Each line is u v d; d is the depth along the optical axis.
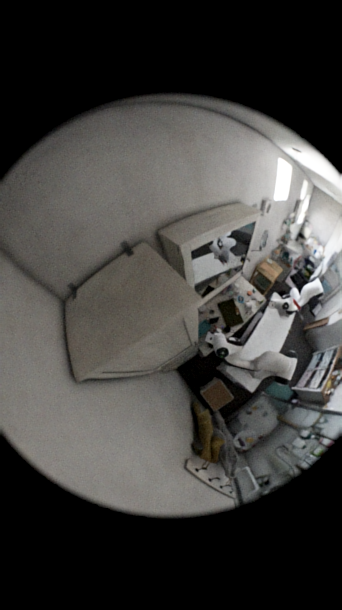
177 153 0.211
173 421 0.562
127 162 0.190
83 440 0.118
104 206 0.282
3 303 0.107
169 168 0.262
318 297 0.553
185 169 0.283
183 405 0.926
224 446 0.446
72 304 0.388
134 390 0.525
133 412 0.382
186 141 0.165
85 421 0.177
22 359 0.122
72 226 0.264
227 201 0.492
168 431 0.434
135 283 0.352
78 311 0.361
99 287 0.385
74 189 0.175
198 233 0.398
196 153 0.223
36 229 0.175
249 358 1.074
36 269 0.257
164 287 0.323
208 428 0.541
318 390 0.513
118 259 0.433
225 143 0.171
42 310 0.273
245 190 0.457
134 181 0.261
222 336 0.706
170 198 0.375
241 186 0.425
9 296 0.134
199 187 0.374
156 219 0.426
